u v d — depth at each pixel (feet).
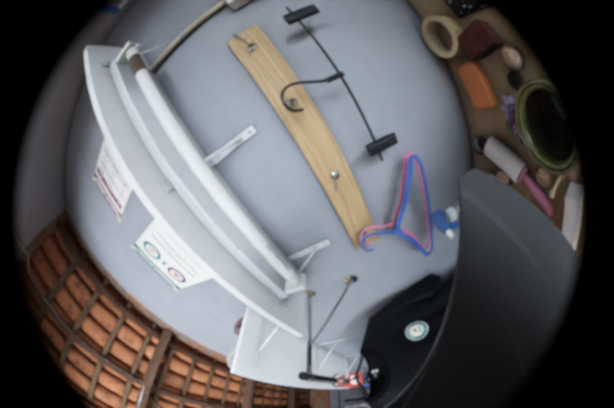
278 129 1.019
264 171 1.168
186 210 0.765
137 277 2.166
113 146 0.432
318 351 2.792
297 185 1.214
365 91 0.859
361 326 2.406
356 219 1.285
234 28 0.626
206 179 0.740
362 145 1.045
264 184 1.217
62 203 1.273
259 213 1.342
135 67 0.386
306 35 0.678
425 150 1.012
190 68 0.759
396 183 1.165
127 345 2.380
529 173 0.355
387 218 1.322
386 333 1.464
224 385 4.612
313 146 1.027
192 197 0.755
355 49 0.709
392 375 0.991
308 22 0.619
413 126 0.936
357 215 1.267
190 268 1.768
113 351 1.698
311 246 1.474
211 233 0.867
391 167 1.106
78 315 1.170
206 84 0.841
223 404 3.749
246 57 0.730
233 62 0.773
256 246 0.930
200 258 0.725
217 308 2.253
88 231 1.738
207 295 2.068
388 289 1.836
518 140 0.357
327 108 0.938
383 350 1.290
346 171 1.100
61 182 1.016
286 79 0.815
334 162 1.073
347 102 0.908
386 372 1.056
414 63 0.690
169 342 3.647
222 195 0.791
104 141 0.941
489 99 0.422
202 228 0.821
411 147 1.015
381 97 0.866
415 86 0.783
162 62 0.682
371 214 1.309
